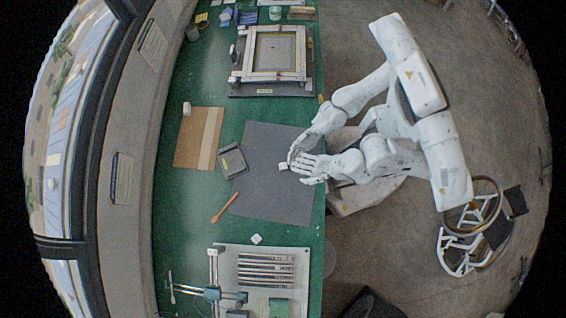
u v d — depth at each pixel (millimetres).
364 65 1970
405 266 1621
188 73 1134
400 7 2157
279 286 897
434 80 399
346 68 1963
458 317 1458
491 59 2047
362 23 2081
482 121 1857
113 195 720
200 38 1182
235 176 1011
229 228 977
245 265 912
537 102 1954
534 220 1574
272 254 930
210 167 1027
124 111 777
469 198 438
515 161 1760
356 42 2025
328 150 1324
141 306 776
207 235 972
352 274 1627
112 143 716
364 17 2101
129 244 796
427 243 1650
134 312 706
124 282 703
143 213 894
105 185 675
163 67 1036
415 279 1592
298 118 1068
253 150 1038
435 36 2071
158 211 994
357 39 2033
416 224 1687
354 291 1598
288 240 964
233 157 1027
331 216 1720
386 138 653
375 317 1171
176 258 950
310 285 923
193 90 1111
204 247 961
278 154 1033
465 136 1826
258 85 1088
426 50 2020
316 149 1034
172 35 1071
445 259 1611
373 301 1304
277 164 1024
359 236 1685
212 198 1004
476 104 1896
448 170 432
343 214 1355
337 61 1979
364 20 2091
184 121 1074
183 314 891
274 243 963
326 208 1590
